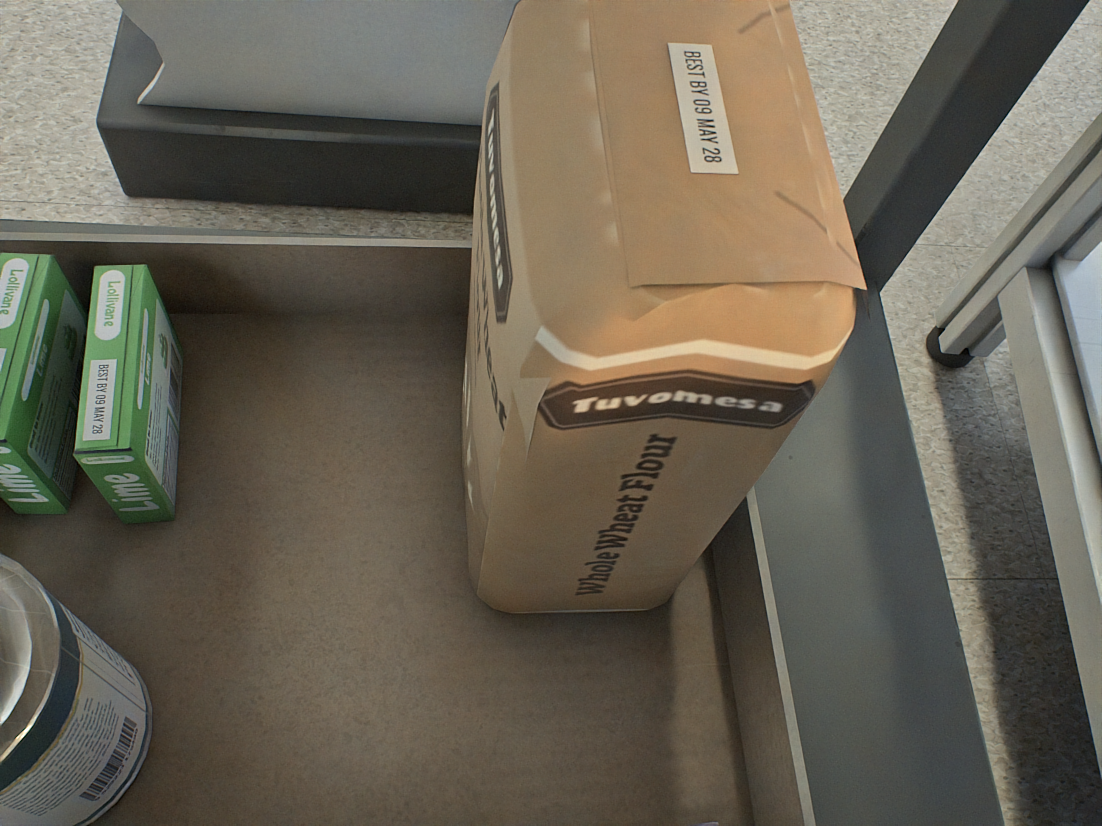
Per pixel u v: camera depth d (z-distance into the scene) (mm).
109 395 366
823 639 439
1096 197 606
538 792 389
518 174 252
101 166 775
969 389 784
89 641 321
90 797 343
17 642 286
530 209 244
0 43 820
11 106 791
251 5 630
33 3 846
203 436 441
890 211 488
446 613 418
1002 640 685
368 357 472
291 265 443
